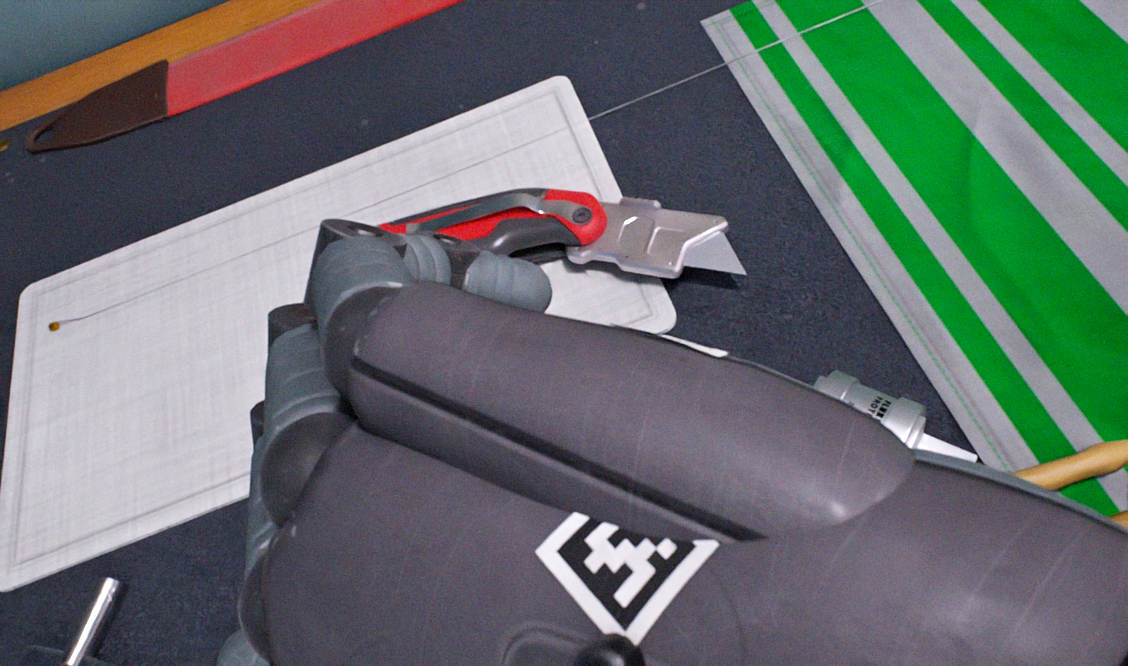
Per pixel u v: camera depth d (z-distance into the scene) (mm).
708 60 418
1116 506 273
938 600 76
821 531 82
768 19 422
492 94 440
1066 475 271
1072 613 75
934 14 399
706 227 346
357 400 103
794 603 80
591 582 89
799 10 420
